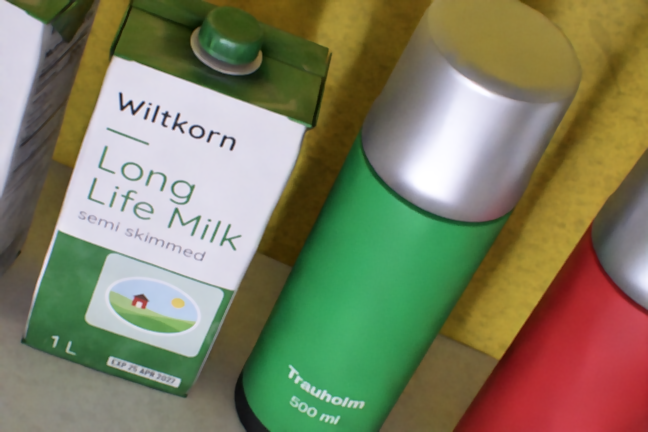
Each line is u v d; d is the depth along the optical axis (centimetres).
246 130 64.1
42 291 72.3
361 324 68.0
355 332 68.4
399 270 65.5
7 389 72.9
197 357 73.9
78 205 68.3
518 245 80.7
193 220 67.9
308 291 69.2
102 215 68.4
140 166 66.1
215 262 69.5
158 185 66.7
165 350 73.8
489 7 62.4
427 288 66.3
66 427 72.5
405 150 62.2
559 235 79.7
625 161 75.8
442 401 82.3
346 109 78.0
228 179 66.0
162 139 65.0
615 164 76.0
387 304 66.9
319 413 72.3
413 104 61.3
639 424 68.8
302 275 69.7
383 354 69.3
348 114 78.2
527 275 81.9
